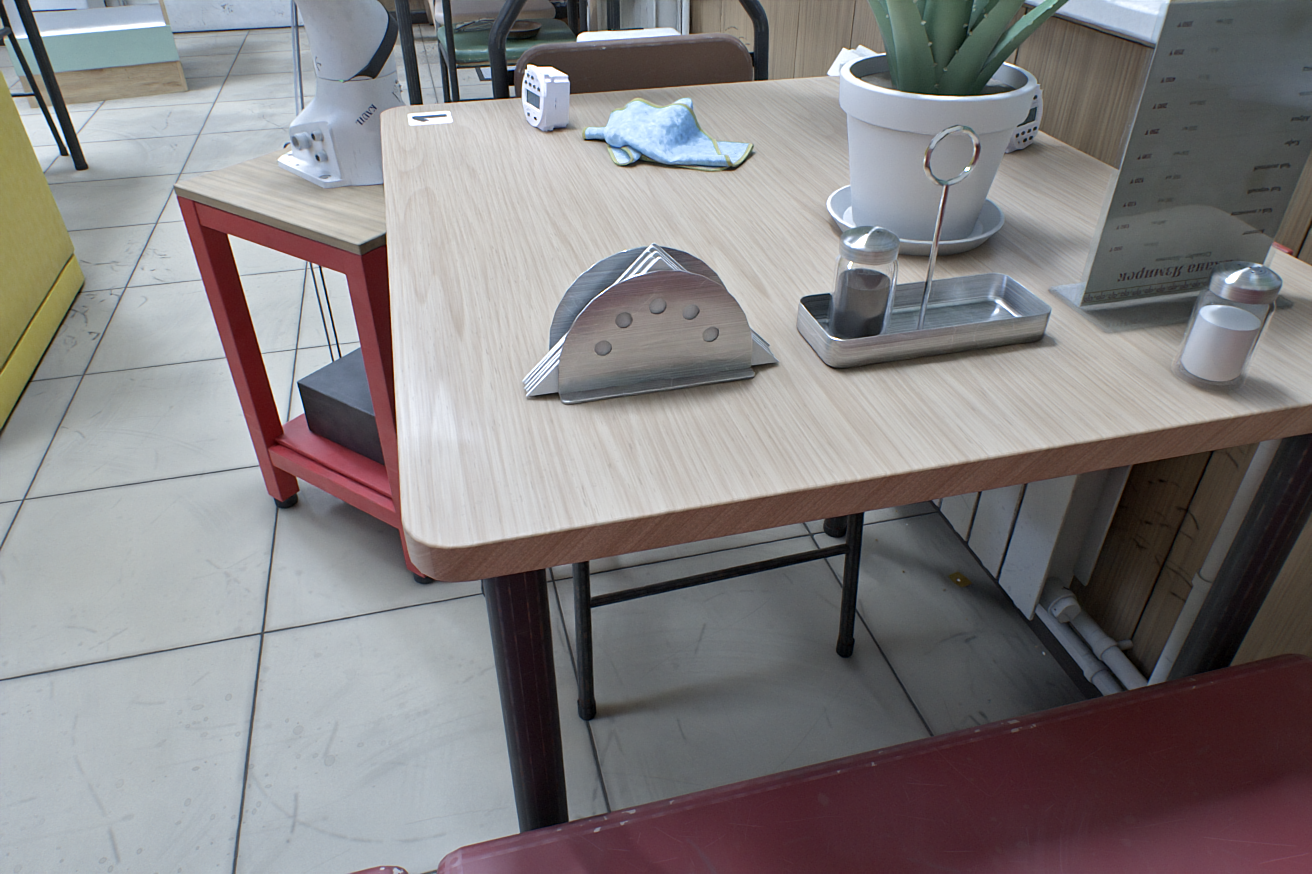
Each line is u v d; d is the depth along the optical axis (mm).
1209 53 561
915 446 517
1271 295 527
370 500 1445
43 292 2129
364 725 1260
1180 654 815
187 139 3402
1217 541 920
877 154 705
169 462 1757
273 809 1156
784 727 1256
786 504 489
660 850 610
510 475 496
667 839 616
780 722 1263
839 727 1256
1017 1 627
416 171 896
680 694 1302
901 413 545
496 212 808
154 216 2782
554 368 551
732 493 483
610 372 560
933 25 662
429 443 521
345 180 1303
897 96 661
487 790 1178
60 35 3648
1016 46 684
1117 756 669
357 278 1175
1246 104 589
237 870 1091
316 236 1180
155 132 3474
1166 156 596
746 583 1485
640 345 554
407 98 3854
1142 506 1136
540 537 459
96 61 3744
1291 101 597
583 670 1218
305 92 3935
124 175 3082
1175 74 564
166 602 1453
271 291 2361
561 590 1473
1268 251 665
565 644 1379
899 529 1593
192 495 1674
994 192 846
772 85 1157
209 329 2194
